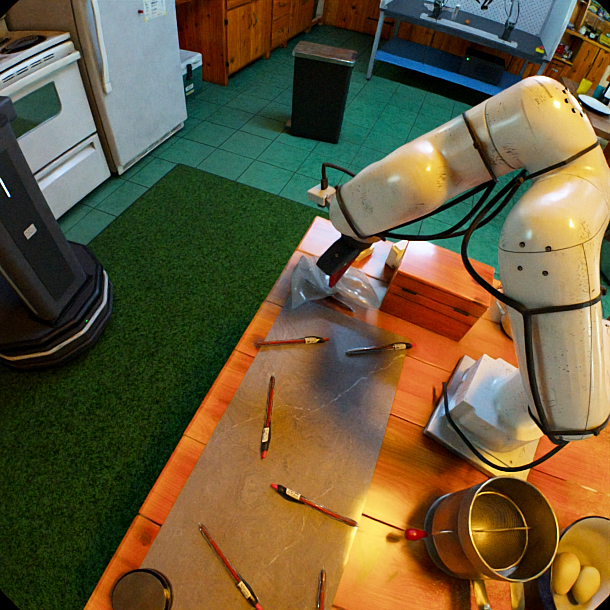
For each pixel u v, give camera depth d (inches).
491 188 15.66
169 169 94.19
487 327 29.31
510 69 160.96
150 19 74.48
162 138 99.94
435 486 21.49
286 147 106.29
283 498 20.23
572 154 11.54
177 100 96.36
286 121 115.86
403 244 30.57
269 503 19.99
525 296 11.46
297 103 102.12
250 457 21.39
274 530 19.18
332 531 19.45
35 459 49.54
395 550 19.17
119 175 90.79
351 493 20.78
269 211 87.91
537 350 12.18
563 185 10.85
